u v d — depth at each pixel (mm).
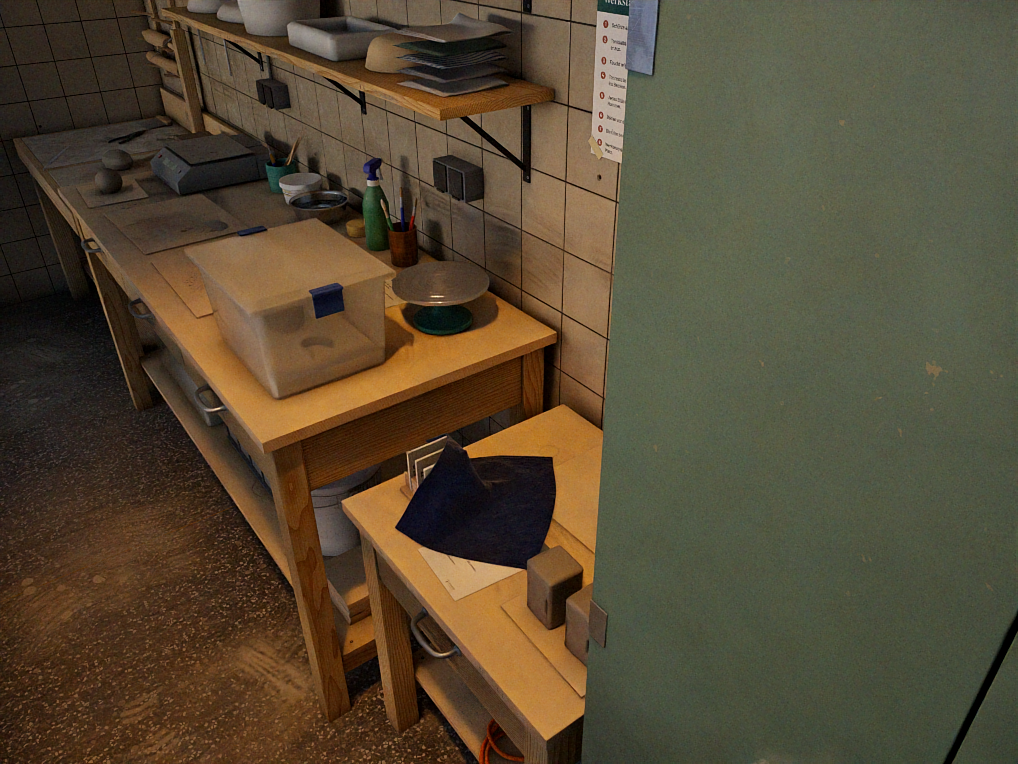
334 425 1535
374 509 1566
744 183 580
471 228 1995
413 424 1698
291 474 1549
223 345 1757
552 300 1814
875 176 498
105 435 2966
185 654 2125
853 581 621
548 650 1273
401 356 1714
